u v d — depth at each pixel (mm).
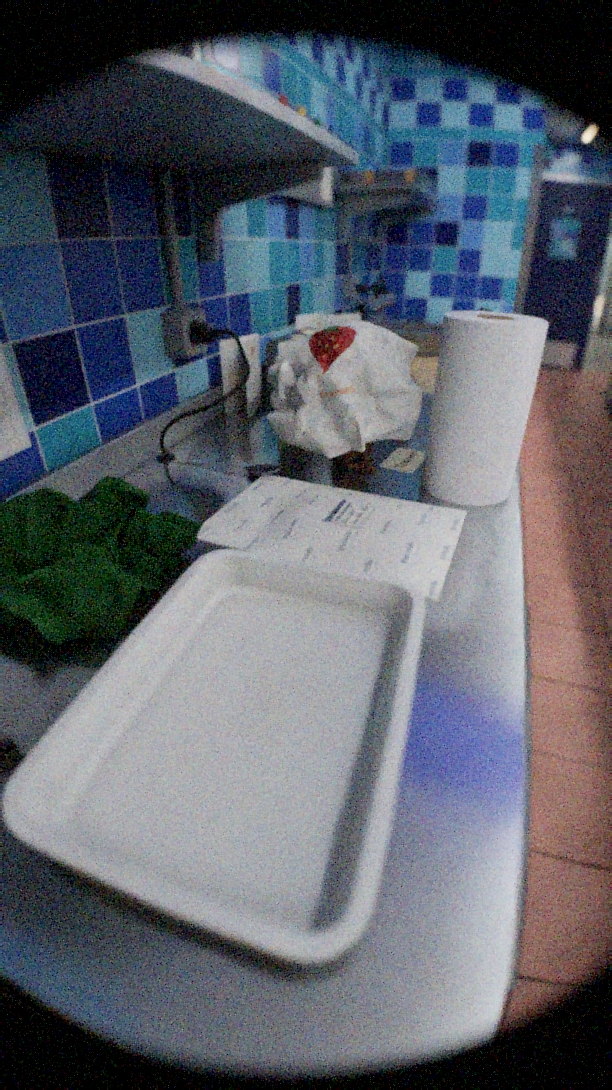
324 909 233
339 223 1403
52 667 388
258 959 215
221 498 644
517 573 484
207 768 308
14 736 329
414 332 1410
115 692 334
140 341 712
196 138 497
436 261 1932
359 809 278
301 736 327
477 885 242
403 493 644
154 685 368
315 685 365
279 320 1167
